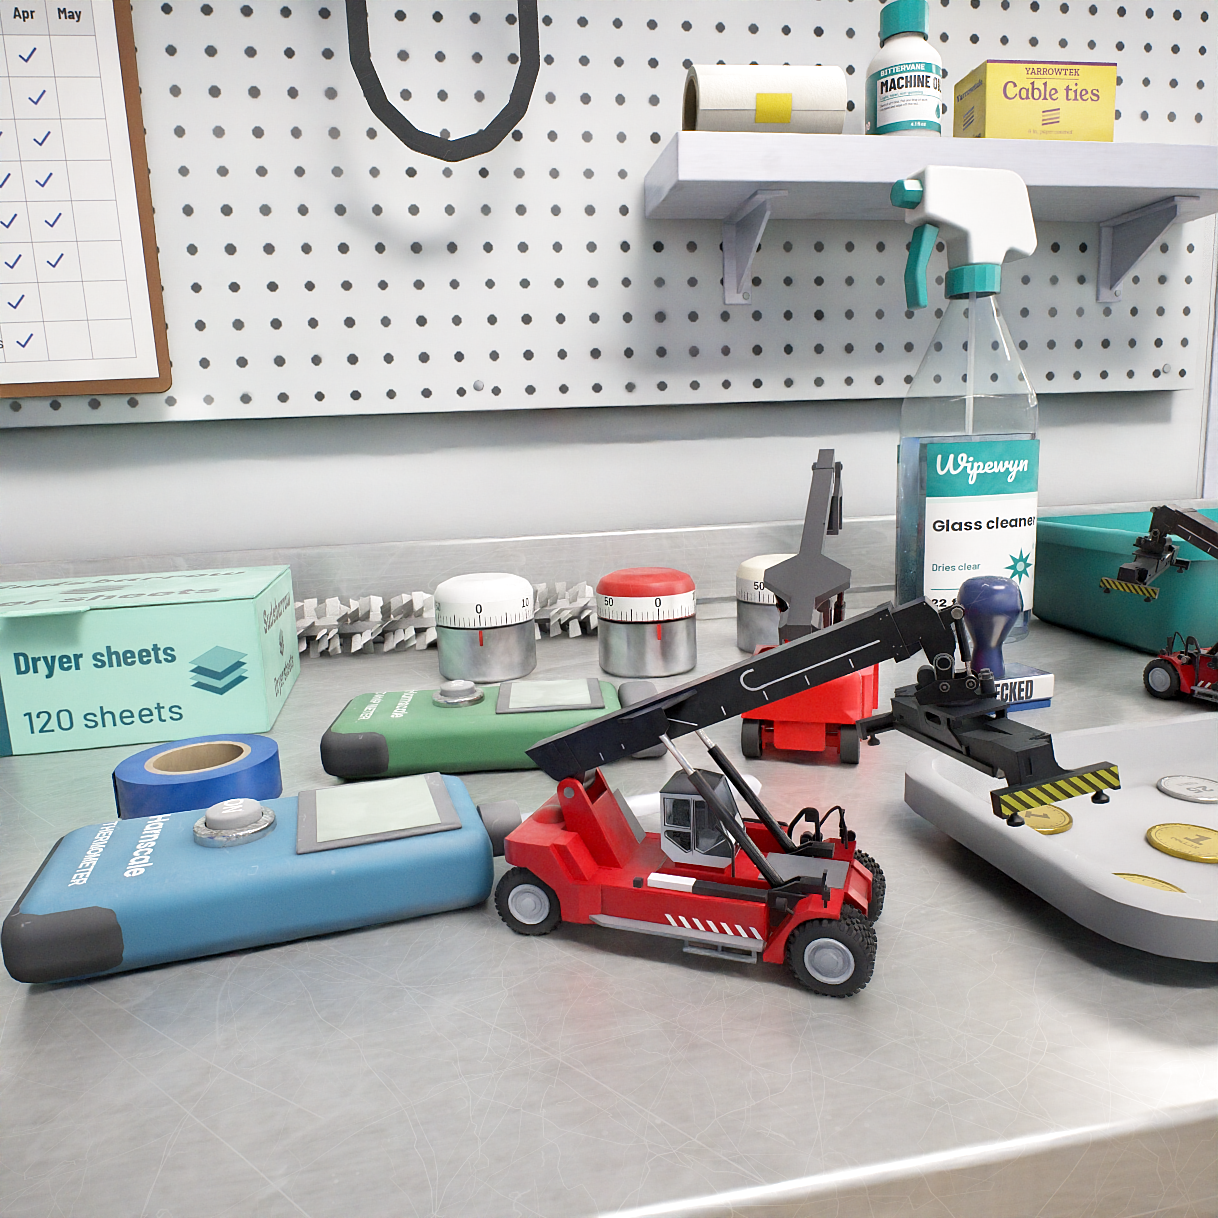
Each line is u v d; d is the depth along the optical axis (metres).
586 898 0.246
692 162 0.567
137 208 0.588
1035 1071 0.192
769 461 0.730
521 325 0.657
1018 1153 0.172
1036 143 0.603
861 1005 0.218
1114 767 0.184
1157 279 0.737
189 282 0.614
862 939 0.217
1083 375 0.740
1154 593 0.448
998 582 0.434
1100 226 0.720
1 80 0.563
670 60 0.643
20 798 0.380
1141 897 0.220
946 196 0.540
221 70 0.596
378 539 0.687
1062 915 0.254
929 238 0.546
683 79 0.647
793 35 0.655
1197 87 0.715
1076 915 0.234
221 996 0.232
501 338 0.656
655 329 0.674
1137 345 0.744
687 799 0.242
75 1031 0.219
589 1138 0.179
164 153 0.598
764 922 0.229
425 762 0.382
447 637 0.544
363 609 0.637
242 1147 0.180
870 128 0.622
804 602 0.383
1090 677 0.502
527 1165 0.172
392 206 0.628
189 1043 0.213
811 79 0.583
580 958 0.243
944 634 0.216
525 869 0.253
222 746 0.383
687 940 0.235
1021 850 0.254
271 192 0.614
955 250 0.562
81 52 0.568
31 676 0.433
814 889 0.228
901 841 0.306
